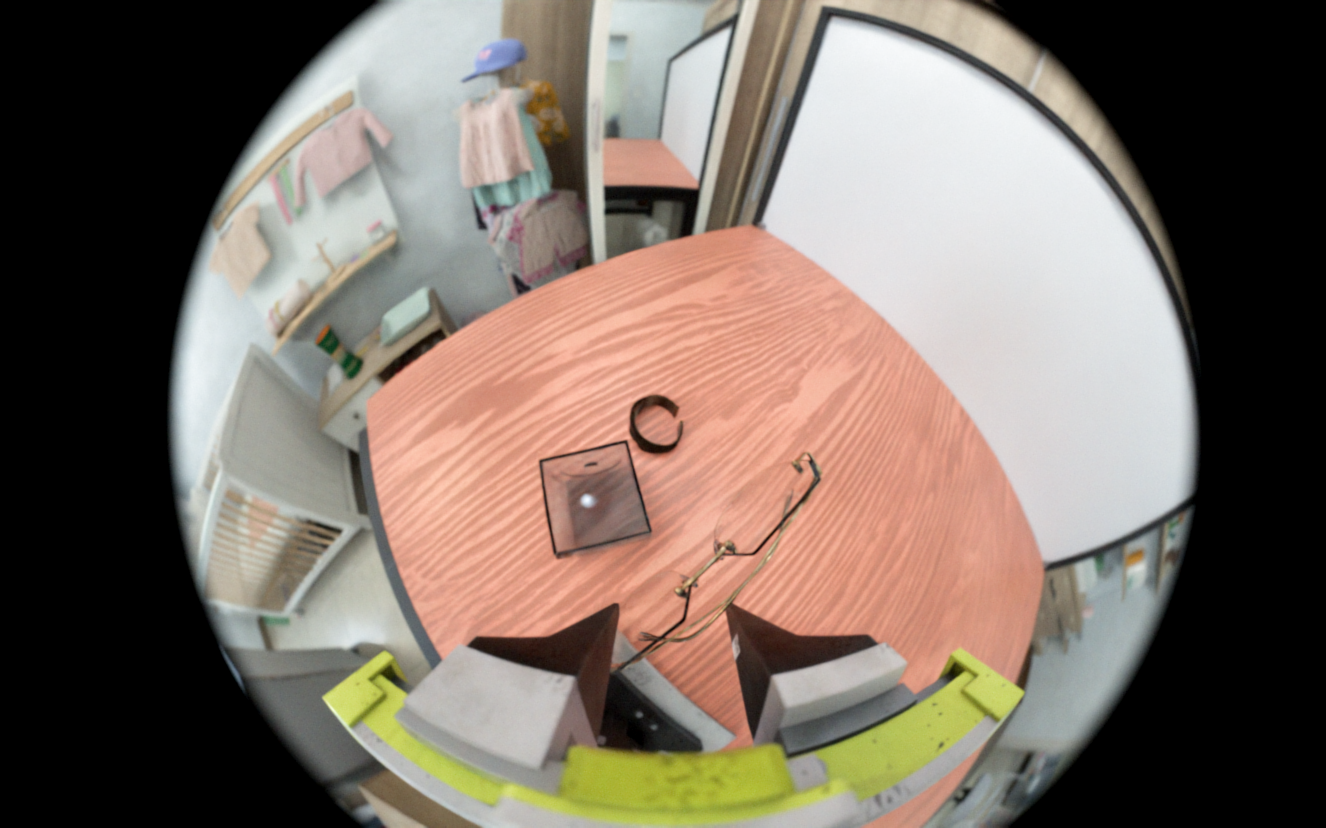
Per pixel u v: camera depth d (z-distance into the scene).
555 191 0.745
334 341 0.457
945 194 0.249
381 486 0.209
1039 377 0.247
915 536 0.287
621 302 0.398
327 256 0.316
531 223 0.765
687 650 0.205
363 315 0.637
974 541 0.291
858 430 0.353
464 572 0.199
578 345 0.348
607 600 0.219
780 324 0.429
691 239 0.529
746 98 0.388
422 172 0.462
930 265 0.364
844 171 0.375
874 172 0.330
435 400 0.277
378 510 0.198
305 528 0.322
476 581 0.199
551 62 0.381
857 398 0.382
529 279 0.964
